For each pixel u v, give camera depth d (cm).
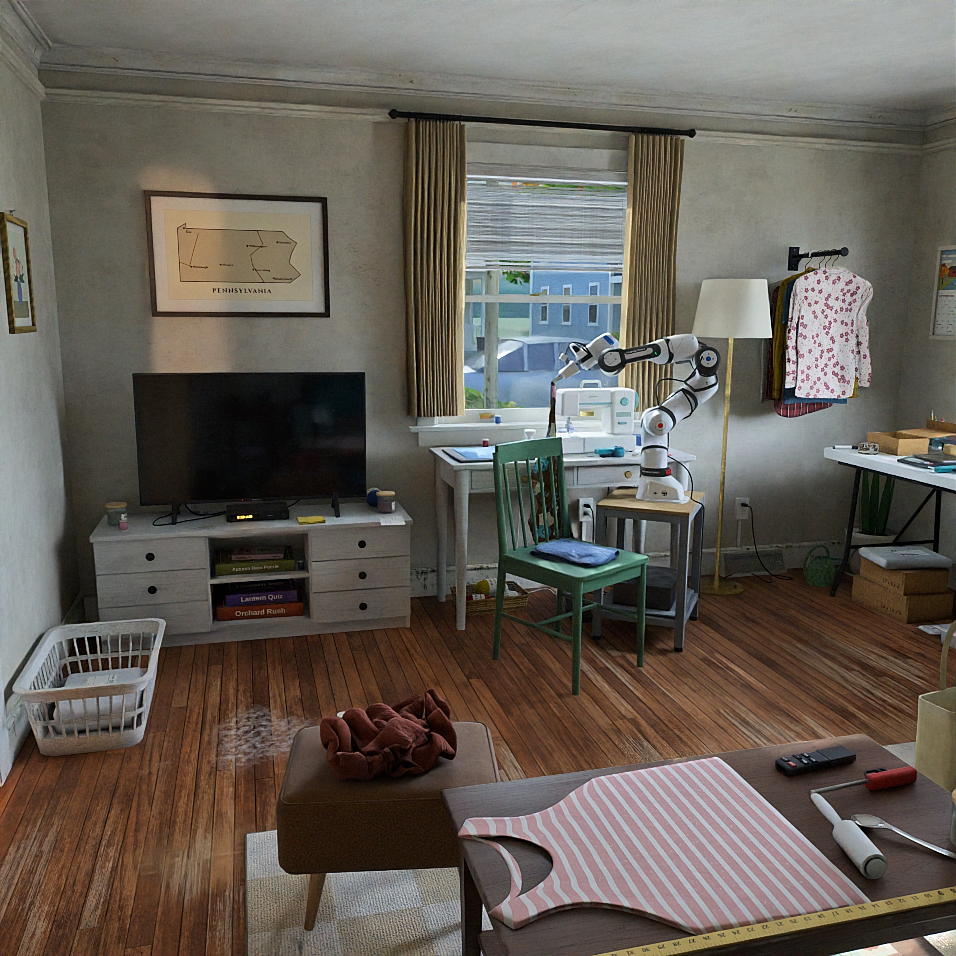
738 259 445.3
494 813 168.3
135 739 282.8
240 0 296.6
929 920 142.5
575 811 167.9
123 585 353.6
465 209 397.4
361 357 405.7
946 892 145.4
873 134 451.8
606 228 422.3
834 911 140.5
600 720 302.4
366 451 414.3
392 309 405.3
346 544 374.1
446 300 402.6
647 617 366.2
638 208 418.9
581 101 409.7
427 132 386.8
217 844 230.6
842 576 471.1
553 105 407.2
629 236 419.7
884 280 469.2
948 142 440.9
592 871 149.9
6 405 286.1
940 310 452.3
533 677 337.7
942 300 450.8
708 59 361.4
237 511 372.5
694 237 437.0
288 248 388.0
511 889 146.1
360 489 392.2
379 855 190.1
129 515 383.0
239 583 390.3
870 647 370.6
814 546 453.3
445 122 393.8
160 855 225.7
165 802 250.1
